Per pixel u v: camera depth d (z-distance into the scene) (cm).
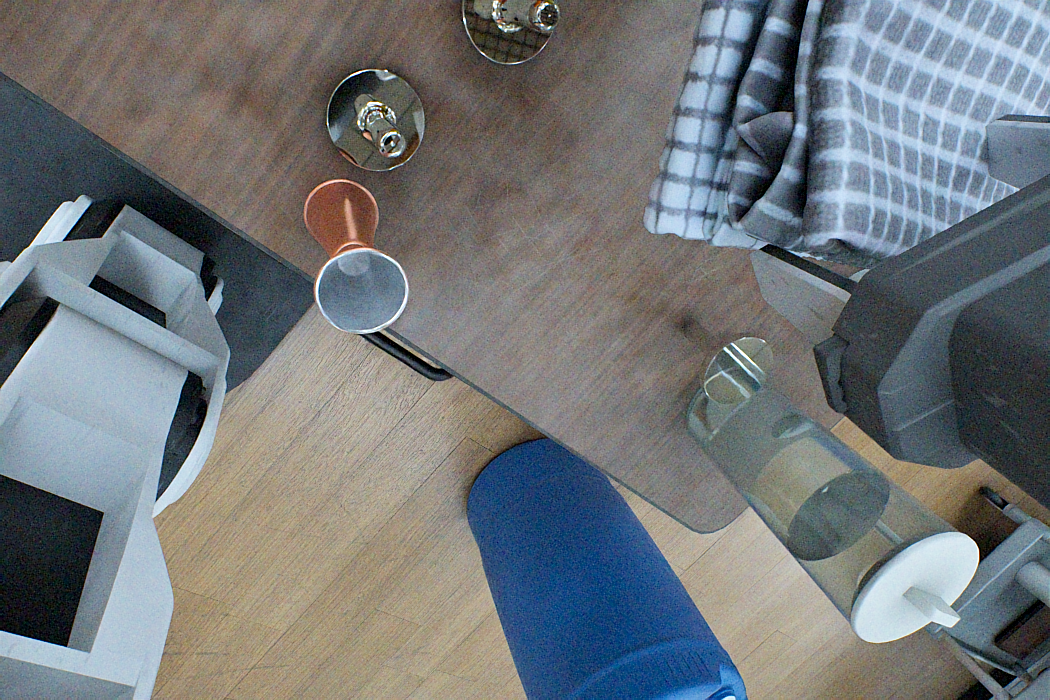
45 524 41.3
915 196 20.6
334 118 38.2
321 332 122.5
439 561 160.8
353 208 38.1
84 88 34.6
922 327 14.6
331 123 38.3
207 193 38.9
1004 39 20.8
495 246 46.2
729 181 22.2
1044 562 217.5
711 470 64.9
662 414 59.1
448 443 144.1
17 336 44.8
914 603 40.8
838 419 67.1
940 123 21.2
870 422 16.7
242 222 40.3
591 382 54.8
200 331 62.3
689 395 59.0
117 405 46.5
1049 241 14.4
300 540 144.6
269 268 96.9
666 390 57.8
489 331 49.4
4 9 32.2
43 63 33.6
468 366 50.3
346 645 165.1
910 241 20.6
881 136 19.5
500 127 42.3
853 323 16.4
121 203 77.7
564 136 43.9
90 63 34.2
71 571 39.7
